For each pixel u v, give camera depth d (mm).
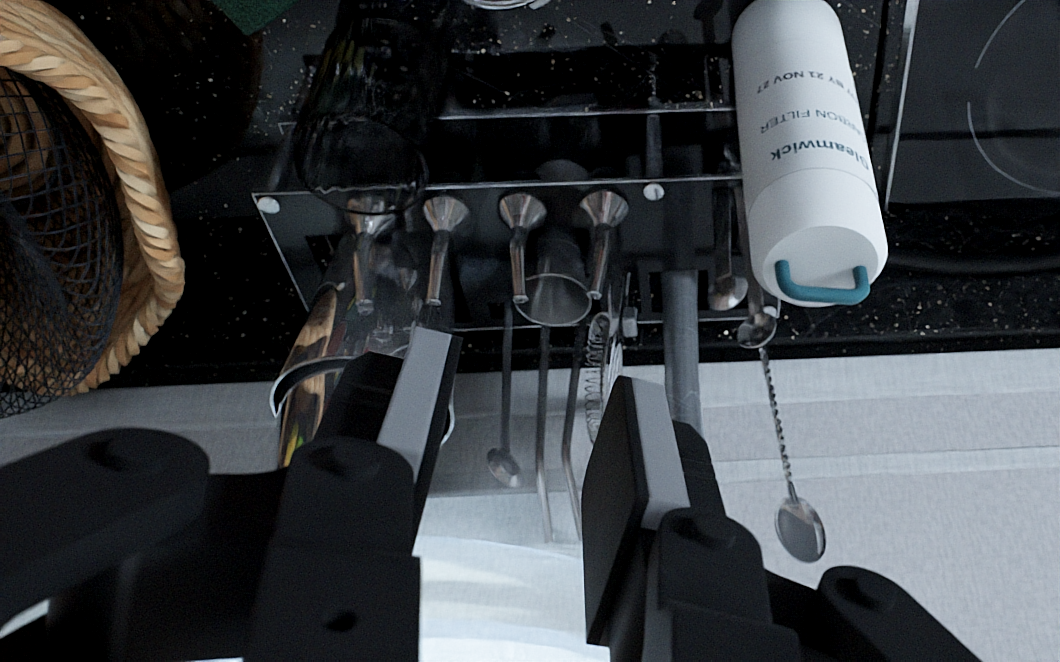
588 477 156
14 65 465
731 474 613
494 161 630
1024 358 680
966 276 712
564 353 672
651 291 701
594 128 616
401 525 99
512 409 651
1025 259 698
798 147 471
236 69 575
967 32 579
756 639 92
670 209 586
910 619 113
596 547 136
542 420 598
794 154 468
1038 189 673
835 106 494
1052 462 620
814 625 113
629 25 569
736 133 625
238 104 593
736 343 674
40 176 615
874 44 587
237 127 605
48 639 96
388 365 138
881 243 459
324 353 522
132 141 511
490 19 561
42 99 566
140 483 92
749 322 573
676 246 609
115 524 86
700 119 615
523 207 567
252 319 683
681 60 588
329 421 121
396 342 537
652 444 133
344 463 102
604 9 560
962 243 714
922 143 638
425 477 115
